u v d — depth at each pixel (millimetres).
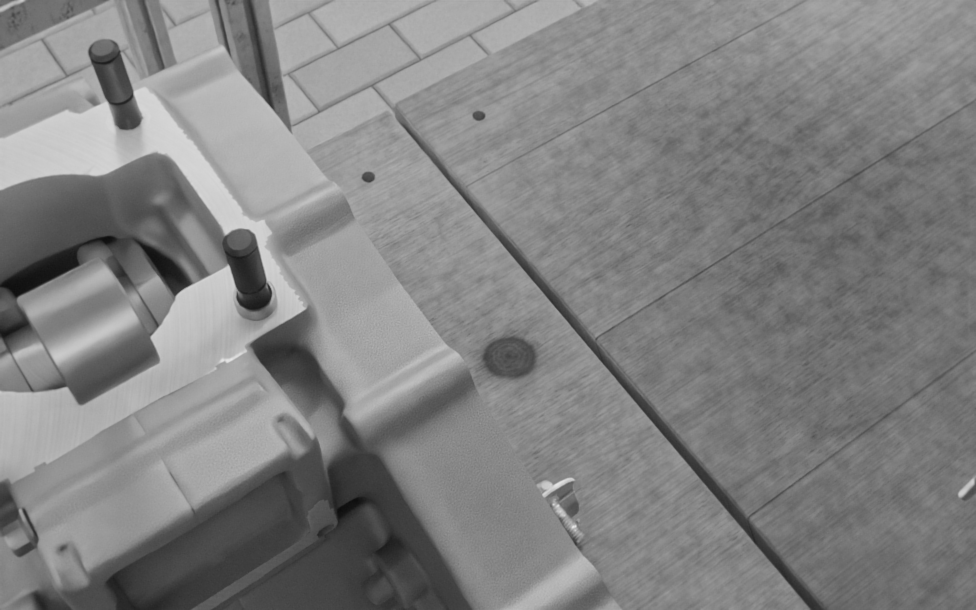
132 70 1877
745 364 644
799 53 769
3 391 333
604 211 696
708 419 625
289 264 365
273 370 359
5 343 380
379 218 688
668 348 647
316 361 355
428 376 349
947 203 707
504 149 718
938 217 701
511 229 686
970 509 603
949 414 631
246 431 318
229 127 392
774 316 661
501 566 343
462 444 351
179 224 389
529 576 344
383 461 344
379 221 686
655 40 771
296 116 1837
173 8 1951
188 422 320
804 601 587
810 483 607
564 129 728
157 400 331
